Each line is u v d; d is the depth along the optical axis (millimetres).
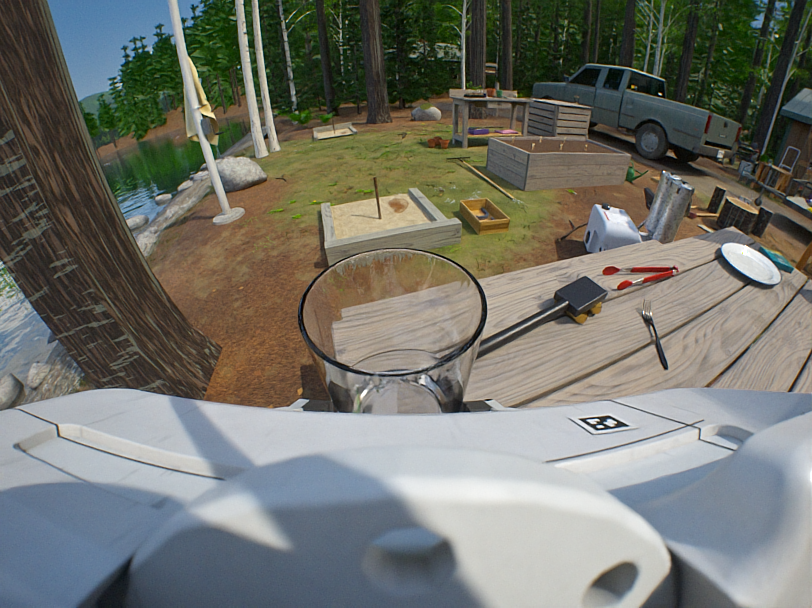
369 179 3594
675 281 669
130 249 964
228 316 1745
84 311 775
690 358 473
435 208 2588
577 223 2518
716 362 454
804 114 3214
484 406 114
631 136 7354
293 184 3704
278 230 2639
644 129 4729
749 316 537
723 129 3601
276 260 2226
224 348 1536
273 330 1638
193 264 2289
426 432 61
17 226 510
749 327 509
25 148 439
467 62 17678
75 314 759
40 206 535
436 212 2521
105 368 916
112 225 858
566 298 571
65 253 649
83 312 774
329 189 3406
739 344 477
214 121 2580
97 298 783
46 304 676
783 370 396
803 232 2675
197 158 8345
